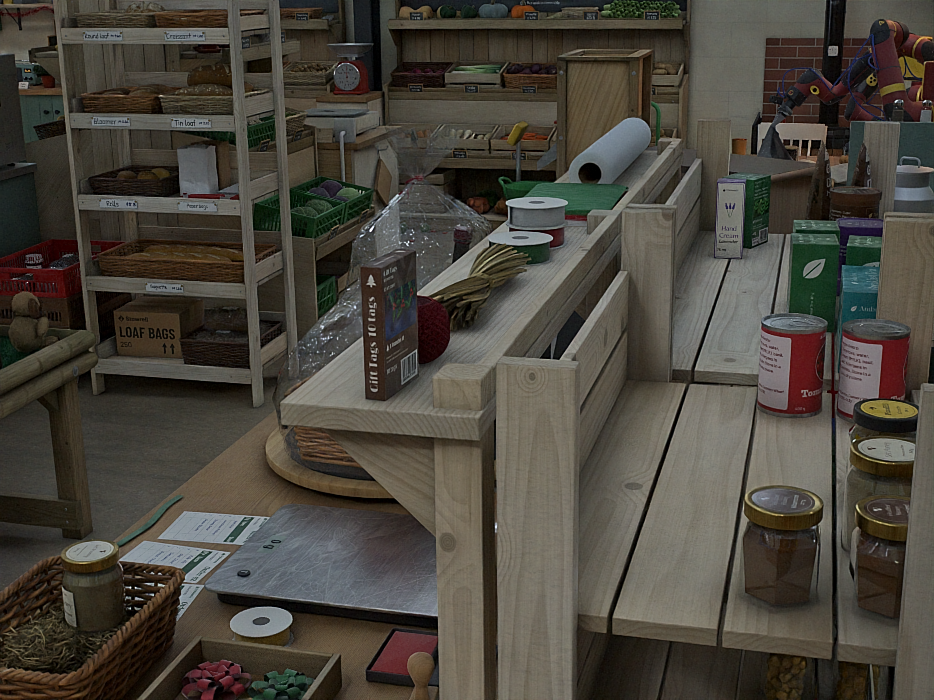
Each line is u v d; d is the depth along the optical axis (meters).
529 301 1.458
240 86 4.979
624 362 1.630
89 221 6.170
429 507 1.154
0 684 1.432
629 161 2.296
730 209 2.319
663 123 8.526
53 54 5.998
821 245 1.839
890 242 1.542
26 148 6.146
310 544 1.884
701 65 8.705
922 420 0.932
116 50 5.485
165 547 1.949
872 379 1.480
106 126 5.141
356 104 8.686
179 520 2.044
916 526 0.955
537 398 1.004
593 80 6.404
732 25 8.582
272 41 5.270
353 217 6.459
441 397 1.108
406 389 1.161
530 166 8.504
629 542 1.202
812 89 5.942
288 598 1.726
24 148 5.942
